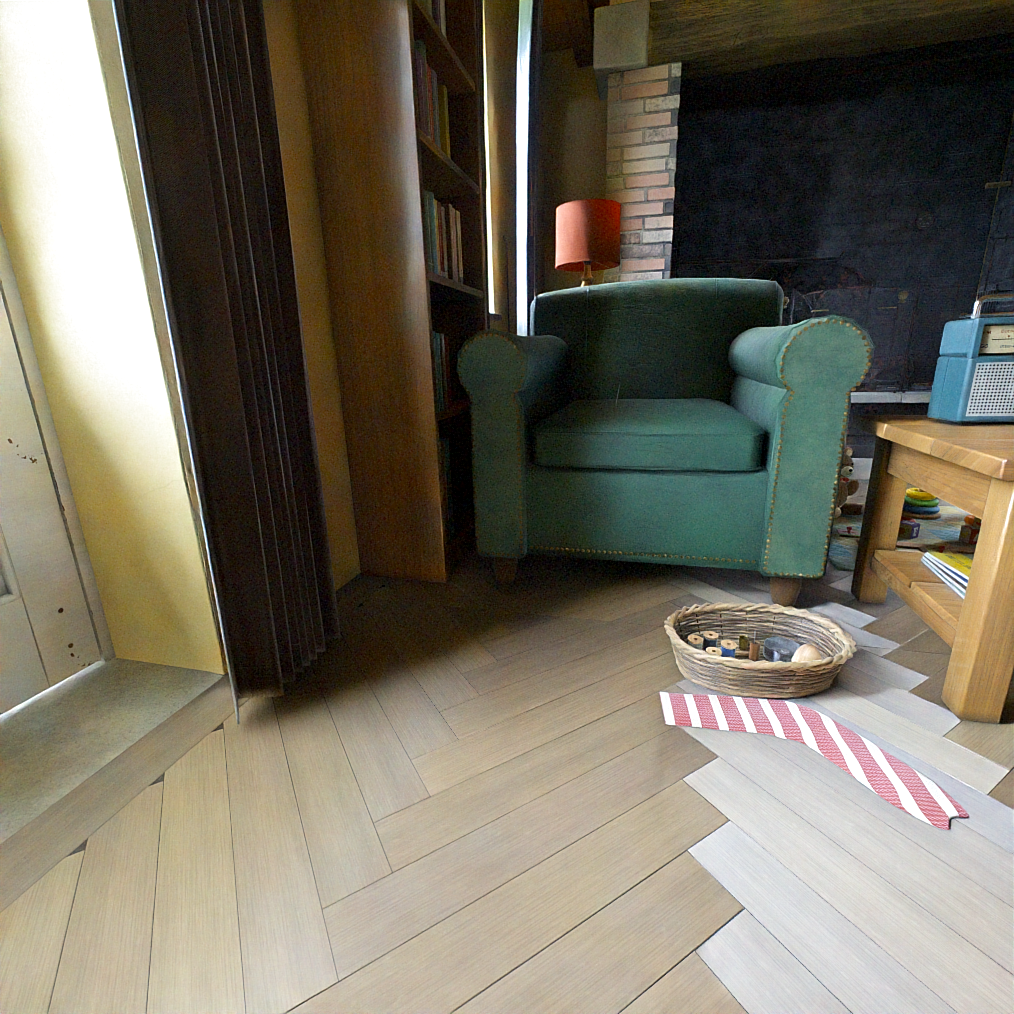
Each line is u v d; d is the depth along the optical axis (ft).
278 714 2.841
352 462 4.366
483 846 2.039
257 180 2.570
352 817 2.185
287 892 1.882
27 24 2.383
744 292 5.285
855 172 10.057
